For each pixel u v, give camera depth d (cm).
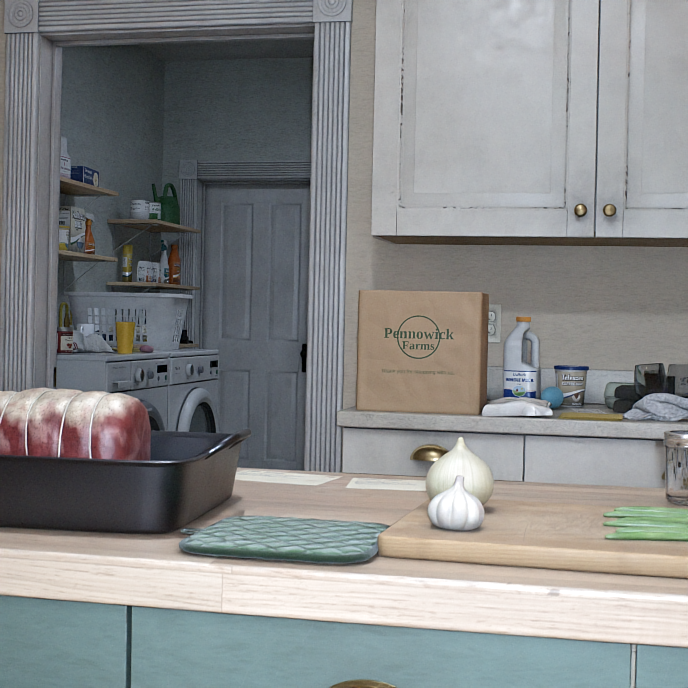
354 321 356.5
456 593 101.6
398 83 320.2
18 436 129.8
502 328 347.2
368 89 354.7
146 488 118.6
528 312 345.6
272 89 728.0
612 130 308.5
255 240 743.4
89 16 370.9
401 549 110.6
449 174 317.8
